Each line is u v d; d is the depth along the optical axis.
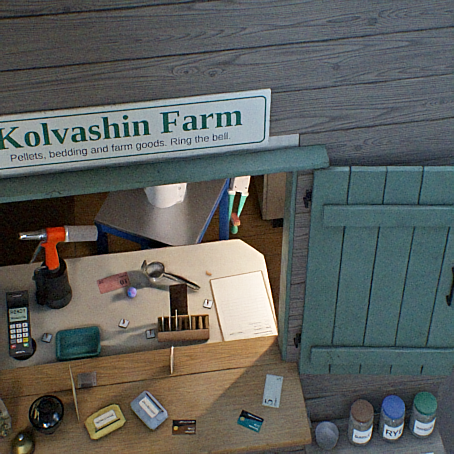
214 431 3.524
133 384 3.648
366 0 2.770
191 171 2.996
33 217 5.536
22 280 4.012
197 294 3.964
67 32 2.702
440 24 2.856
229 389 3.633
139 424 3.543
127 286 3.991
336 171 3.050
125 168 3.004
